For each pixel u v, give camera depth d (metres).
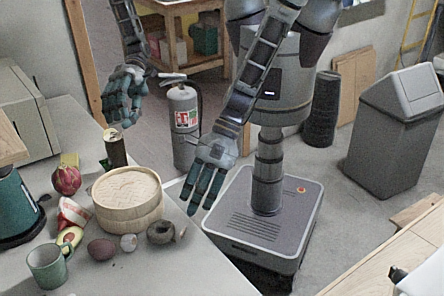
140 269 1.054
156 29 4.309
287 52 1.487
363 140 2.584
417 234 1.163
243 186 2.294
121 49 4.956
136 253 1.099
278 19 0.990
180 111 2.593
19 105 1.313
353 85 3.324
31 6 1.688
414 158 2.525
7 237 1.106
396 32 3.559
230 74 4.346
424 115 2.307
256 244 1.927
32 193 1.311
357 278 1.033
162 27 4.341
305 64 1.535
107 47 5.007
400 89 2.248
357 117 2.570
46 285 0.987
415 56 3.985
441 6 3.651
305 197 2.216
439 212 1.240
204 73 4.366
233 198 2.206
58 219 1.170
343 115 3.364
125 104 1.375
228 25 1.574
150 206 1.142
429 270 0.690
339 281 1.025
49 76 1.863
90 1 6.841
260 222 2.051
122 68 1.452
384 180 2.529
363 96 2.475
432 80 2.358
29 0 1.673
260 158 1.930
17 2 1.650
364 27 3.226
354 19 3.096
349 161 2.760
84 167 1.429
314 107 2.976
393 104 2.295
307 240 2.074
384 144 2.440
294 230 2.006
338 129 3.370
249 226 2.025
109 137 1.322
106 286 1.012
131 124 1.435
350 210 2.538
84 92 2.002
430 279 0.675
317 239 2.330
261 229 2.010
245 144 2.959
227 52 4.079
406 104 2.245
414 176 2.655
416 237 1.153
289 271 1.910
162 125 3.425
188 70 3.892
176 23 4.427
